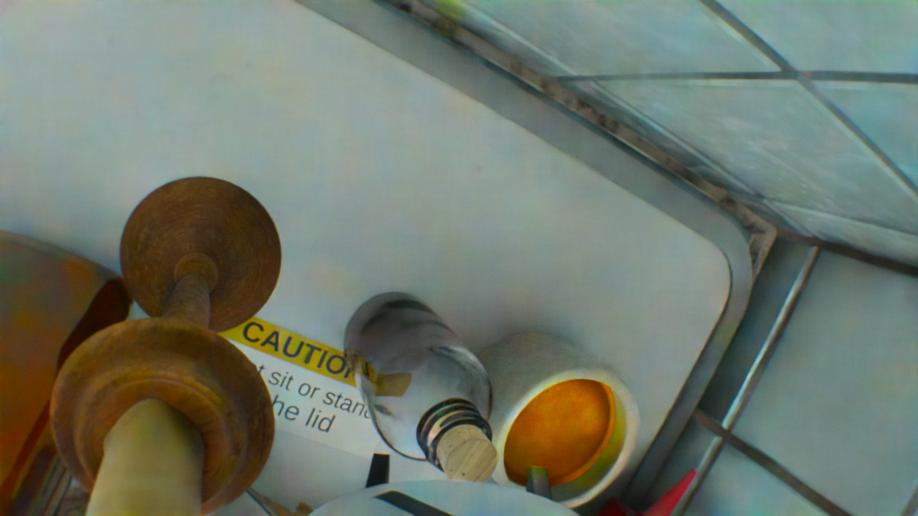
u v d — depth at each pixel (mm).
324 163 243
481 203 266
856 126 163
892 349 250
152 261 220
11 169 207
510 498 123
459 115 255
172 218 221
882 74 129
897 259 256
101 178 219
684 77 198
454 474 171
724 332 319
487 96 255
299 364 256
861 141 166
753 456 297
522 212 272
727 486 299
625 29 178
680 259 303
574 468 255
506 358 249
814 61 136
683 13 149
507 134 263
